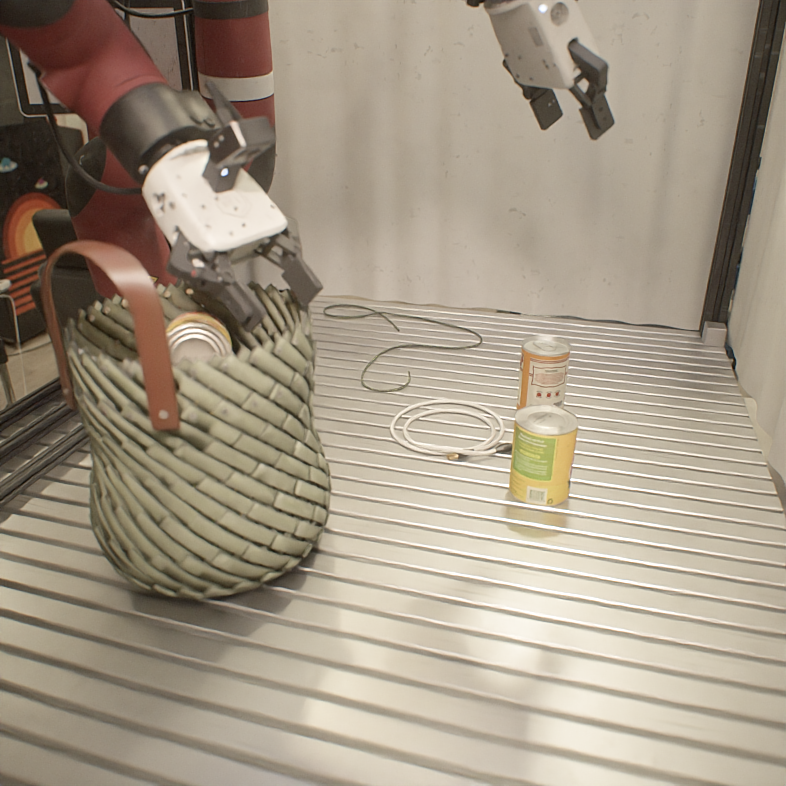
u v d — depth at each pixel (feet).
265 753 1.792
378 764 1.764
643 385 3.814
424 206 4.728
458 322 4.680
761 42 3.660
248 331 2.031
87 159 3.217
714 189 4.165
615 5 3.918
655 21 3.897
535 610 2.260
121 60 1.997
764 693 1.983
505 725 1.867
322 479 2.413
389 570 2.441
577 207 4.475
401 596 2.323
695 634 2.156
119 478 2.114
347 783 1.726
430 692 1.968
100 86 1.990
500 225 4.657
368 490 2.889
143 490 2.082
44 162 11.813
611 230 4.466
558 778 1.724
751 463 3.077
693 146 4.112
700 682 1.987
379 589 2.392
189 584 2.174
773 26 3.637
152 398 1.880
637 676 2.011
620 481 2.940
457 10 4.154
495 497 2.840
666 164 4.201
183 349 2.292
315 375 3.920
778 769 1.731
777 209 3.507
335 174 4.834
